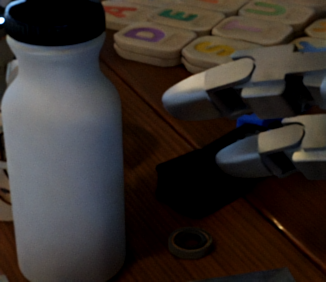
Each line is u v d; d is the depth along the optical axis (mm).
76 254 540
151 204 650
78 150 503
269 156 466
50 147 499
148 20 942
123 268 580
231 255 595
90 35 483
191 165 650
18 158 513
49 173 508
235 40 894
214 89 422
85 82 500
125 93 821
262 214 647
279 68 404
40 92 495
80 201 521
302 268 583
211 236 602
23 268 562
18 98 501
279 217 636
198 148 730
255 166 470
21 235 546
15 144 509
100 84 510
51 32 471
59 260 541
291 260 591
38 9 477
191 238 608
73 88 496
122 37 893
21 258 559
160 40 889
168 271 578
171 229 621
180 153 720
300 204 653
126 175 687
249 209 646
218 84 421
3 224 624
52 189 514
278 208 647
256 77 409
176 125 765
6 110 507
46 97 494
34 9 478
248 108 434
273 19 946
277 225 631
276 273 554
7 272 575
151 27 921
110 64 883
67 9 479
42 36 473
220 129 758
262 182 680
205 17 953
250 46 880
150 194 663
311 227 626
